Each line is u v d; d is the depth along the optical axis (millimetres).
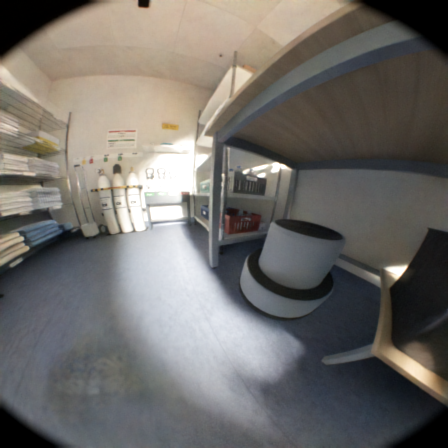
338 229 503
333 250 234
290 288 308
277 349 206
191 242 982
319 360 136
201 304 395
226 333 275
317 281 289
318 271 267
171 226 1415
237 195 660
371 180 292
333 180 465
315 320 289
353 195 394
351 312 275
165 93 576
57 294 208
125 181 989
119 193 896
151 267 592
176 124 897
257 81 83
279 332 267
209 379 120
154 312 320
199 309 369
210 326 299
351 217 428
